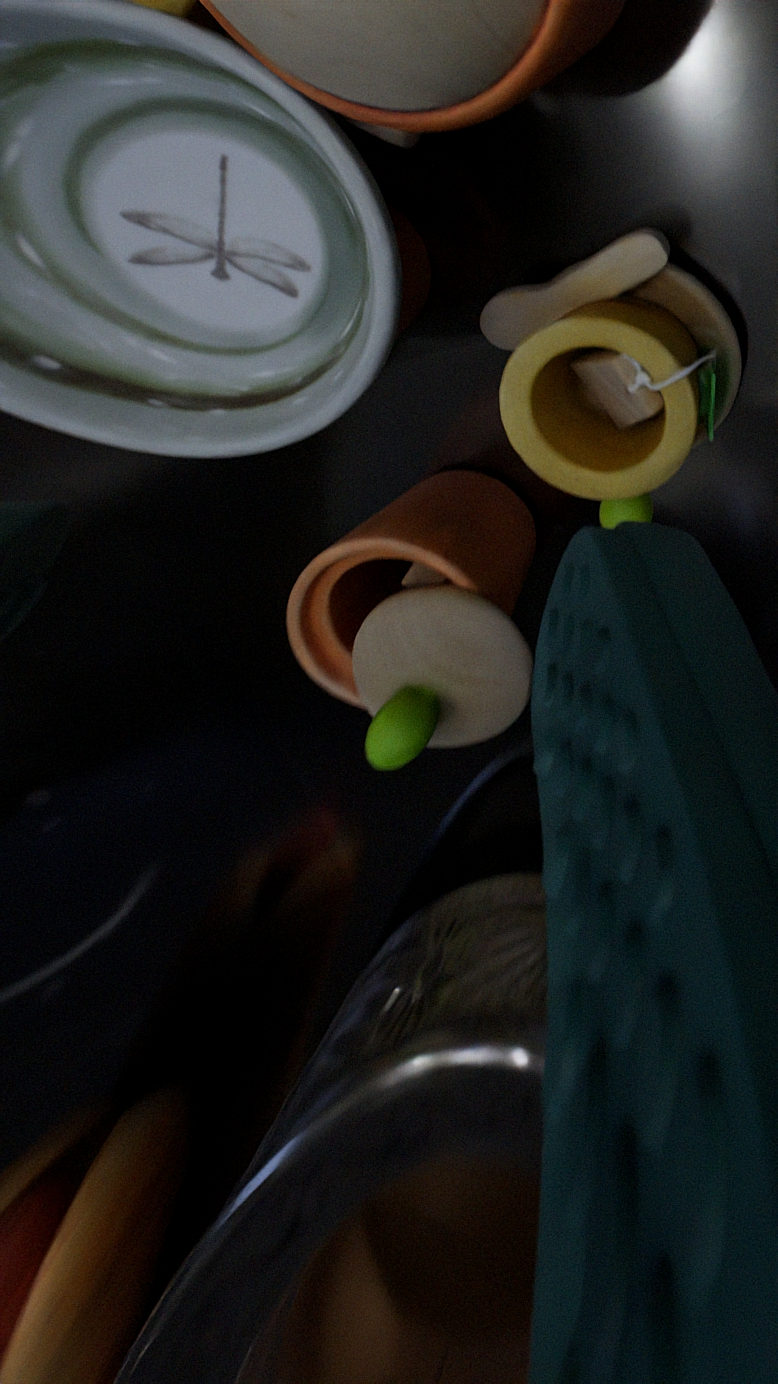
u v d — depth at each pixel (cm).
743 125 21.3
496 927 18.8
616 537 6.6
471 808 21.6
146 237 18.9
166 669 29.3
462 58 14.0
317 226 18.3
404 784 30.5
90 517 27.5
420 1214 22.5
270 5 13.3
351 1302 20.8
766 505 25.2
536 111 21.7
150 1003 33.2
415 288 22.3
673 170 21.9
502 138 22.1
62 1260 30.2
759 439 24.4
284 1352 19.7
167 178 18.4
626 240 20.7
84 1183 30.8
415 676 21.0
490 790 21.7
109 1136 31.5
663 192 22.1
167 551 27.8
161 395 19.2
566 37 14.7
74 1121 31.9
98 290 19.3
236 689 29.5
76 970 32.8
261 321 19.2
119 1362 33.8
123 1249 31.1
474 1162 23.3
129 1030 33.4
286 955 32.7
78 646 29.1
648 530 6.8
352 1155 17.8
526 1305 22.1
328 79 14.4
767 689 5.3
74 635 28.9
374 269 16.8
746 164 21.6
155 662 29.2
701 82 21.0
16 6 16.1
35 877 31.7
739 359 22.5
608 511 21.6
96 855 31.5
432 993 18.2
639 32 20.7
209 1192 35.0
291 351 19.2
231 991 33.1
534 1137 17.6
